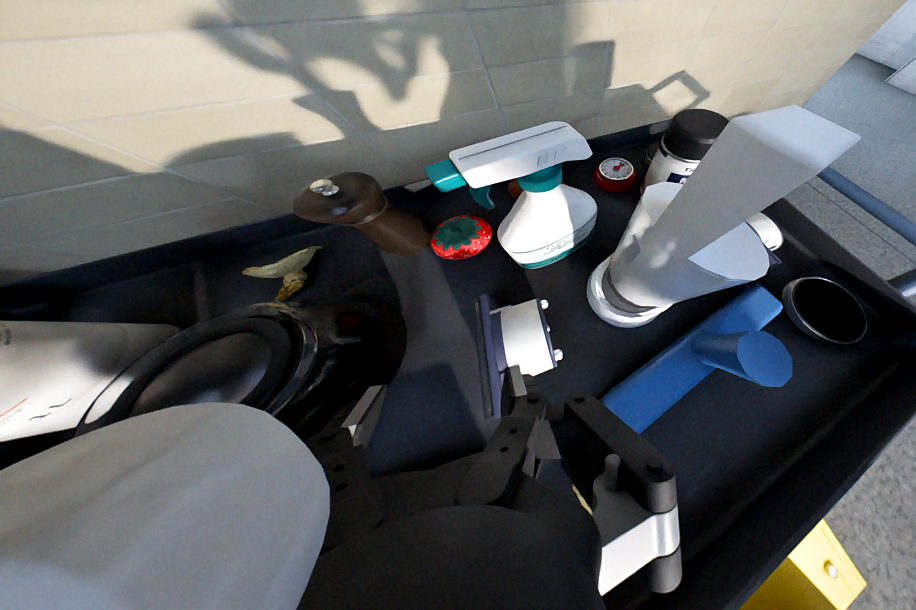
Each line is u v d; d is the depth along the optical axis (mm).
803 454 251
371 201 251
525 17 433
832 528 649
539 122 648
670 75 703
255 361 186
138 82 316
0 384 182
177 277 317
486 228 334
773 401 278
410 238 322
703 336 272
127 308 293
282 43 340
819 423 269
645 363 292
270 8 311
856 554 626
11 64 270
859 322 312
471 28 416
